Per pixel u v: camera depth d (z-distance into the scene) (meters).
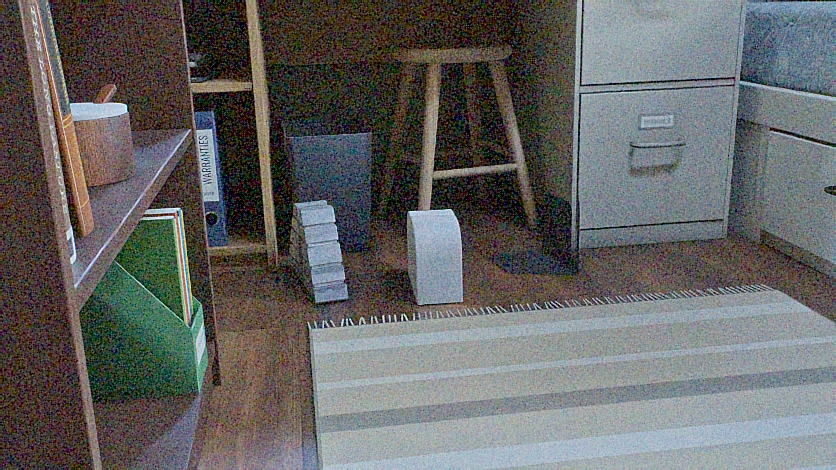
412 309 1.548
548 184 2.004
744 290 1.585
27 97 0.452
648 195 1.864
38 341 0.490
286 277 1.748
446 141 2.360
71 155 0.600
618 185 1.846
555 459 1.028
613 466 1.010
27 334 0.488
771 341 1.351
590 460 1.024
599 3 1.726
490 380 1.242
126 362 1.056
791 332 1.383
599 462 1.019
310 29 2.170
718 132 1.847
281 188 2.325
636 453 1.037
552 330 1.418
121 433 0.986
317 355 1.347
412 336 1.410
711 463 1.011
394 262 1.824
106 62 1.113
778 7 1.805
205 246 1.203
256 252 1.775
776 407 1.141
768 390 1.189
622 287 1.630
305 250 1.624
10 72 0.447
